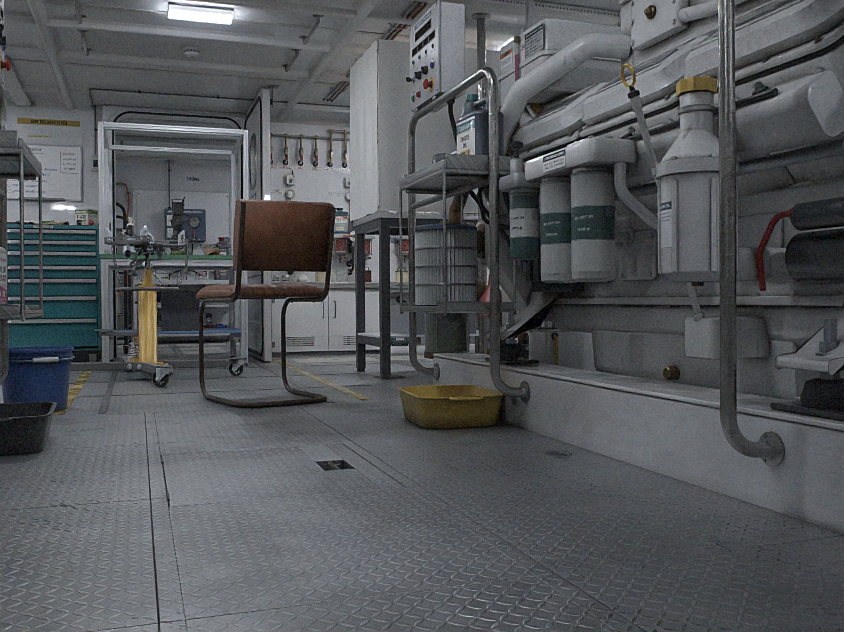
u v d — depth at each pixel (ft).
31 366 10.503
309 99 20.477
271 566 4.436
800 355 5.550
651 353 8.517
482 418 9.207
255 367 17.714
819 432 5.147
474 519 5.362
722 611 3.748
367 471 6.890
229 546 4.802
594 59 9.769
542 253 7.821
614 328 9.136
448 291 9.632
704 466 6.204
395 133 14.852
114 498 5.988
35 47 16.081
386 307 14.876
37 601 3.926
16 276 18.968
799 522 5.220
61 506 5.759
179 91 19.585
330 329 21.537
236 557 4.595
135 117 21.573
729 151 5.345
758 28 5.963
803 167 6.266
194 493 6.134
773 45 5.877
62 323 19.293
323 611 3.788
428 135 15.034
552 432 8.484
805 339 6.516
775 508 5.510
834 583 4.098
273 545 4.818
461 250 9.638
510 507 5.664
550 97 9.987
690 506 5.650
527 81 9.490
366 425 9.422
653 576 4.232
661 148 6.745
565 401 8.220
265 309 18.948
